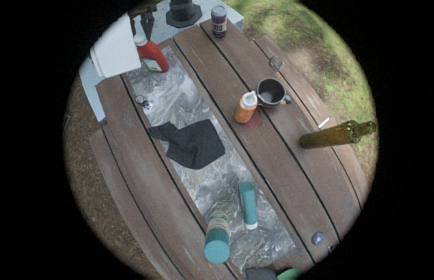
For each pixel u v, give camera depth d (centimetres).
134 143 53.4
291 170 51.2
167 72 57.4
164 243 77.1
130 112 55.2
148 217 79.4
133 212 79.8
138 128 54.2
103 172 83.4
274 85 50.9
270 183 50.6
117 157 84.7
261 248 47.3
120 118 54.9
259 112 54.4
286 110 54.4
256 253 47.0
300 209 49.1
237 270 46.2
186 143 51.0
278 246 47.2
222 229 35.3
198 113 54.6
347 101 132.4
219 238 30.6
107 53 24.7
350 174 81.0
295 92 89.3
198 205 49.8
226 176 51.2
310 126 53.4
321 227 47.8
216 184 50.8
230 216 49.2
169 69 57.5
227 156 52.2
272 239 47.7
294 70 91.4
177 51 58.9
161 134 52.4
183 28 66.9
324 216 48.4
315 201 49.3
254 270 44.5
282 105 54.7
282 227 48.2
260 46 94.3
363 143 125.9
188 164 50.8
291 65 92.0
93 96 62.4
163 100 55.6
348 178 81.7
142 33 40.3
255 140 52.9
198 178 51.2
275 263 46.3
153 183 51.2
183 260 47.0
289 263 46.1
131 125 54.4
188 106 55.1
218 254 29.2
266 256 46.7
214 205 49.8
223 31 56.5
